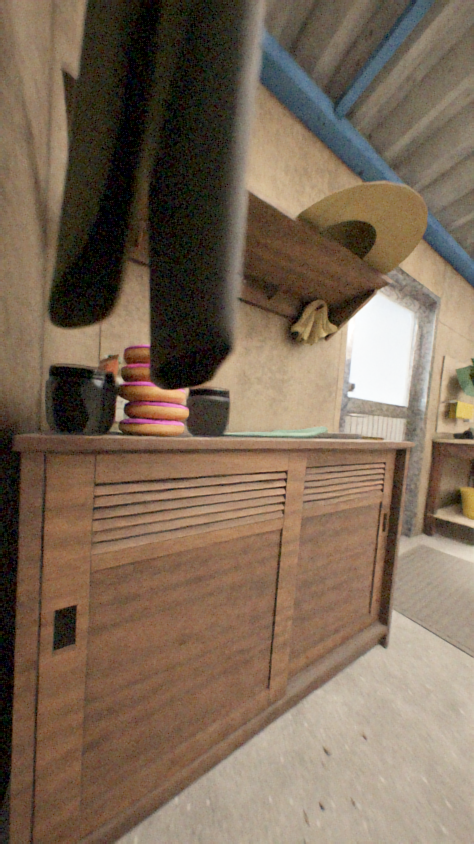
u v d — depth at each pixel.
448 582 1.035
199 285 0.110
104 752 0.333
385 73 0.733
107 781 0.338
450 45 0.711
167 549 0.350
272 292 0.786
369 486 0.654
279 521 0.458
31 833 0.294
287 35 0.705
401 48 0.689
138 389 0.327
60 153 0.507
